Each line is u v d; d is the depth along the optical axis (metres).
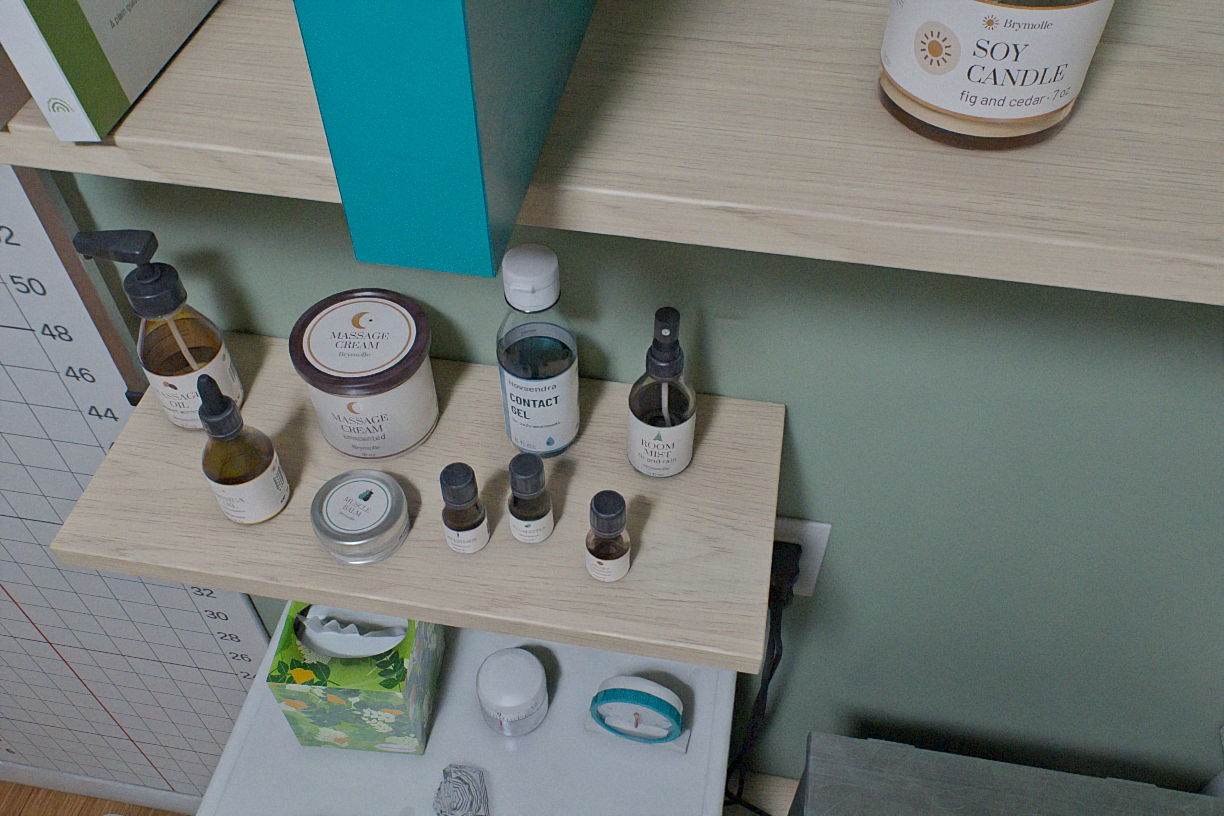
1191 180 0.396
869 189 0.391
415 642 0.874
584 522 0.702
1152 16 0.474
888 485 0.827
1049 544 0.849
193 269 0.775
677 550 0.688
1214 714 1.004
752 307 0.709
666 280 0.704
